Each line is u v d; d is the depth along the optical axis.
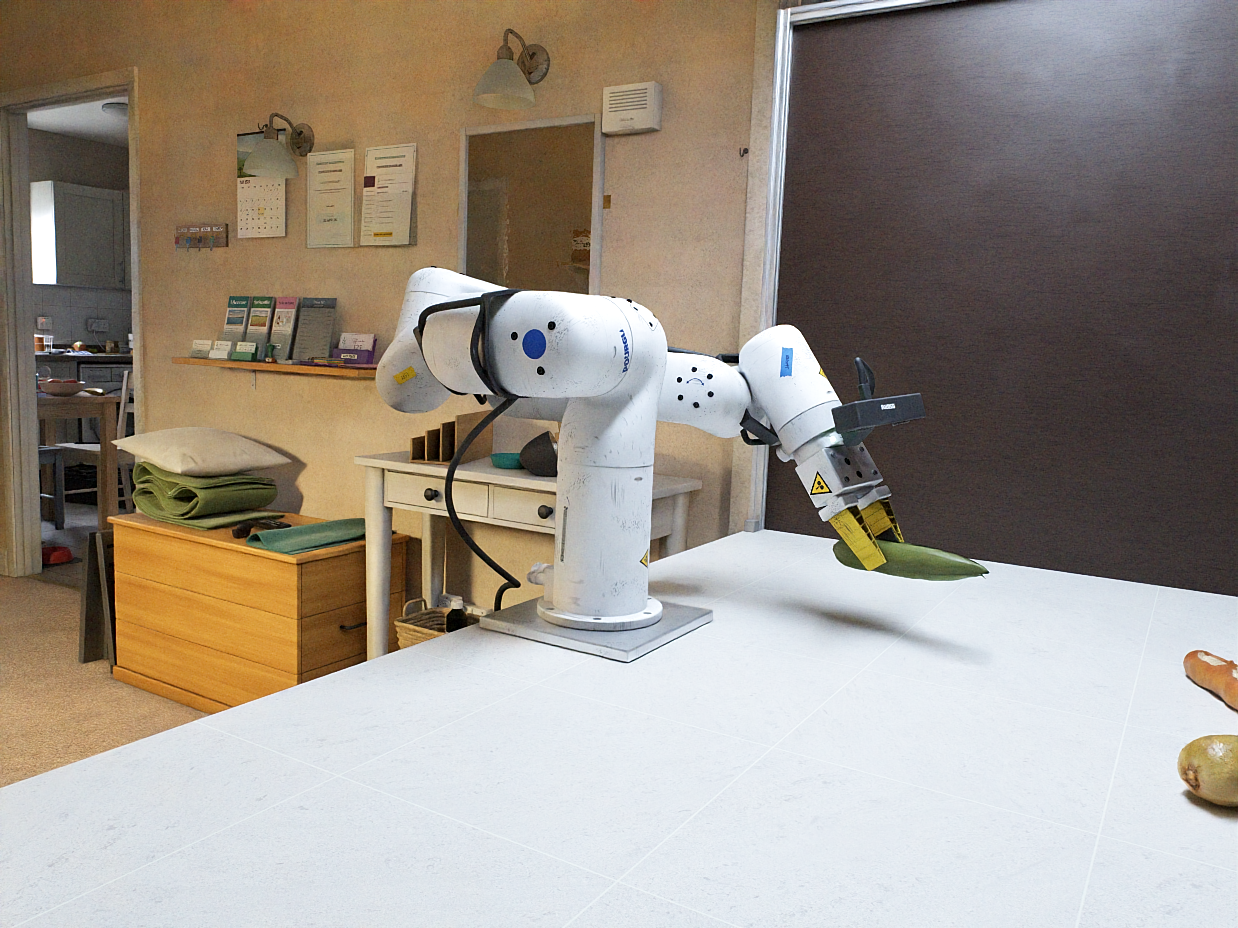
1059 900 0.505
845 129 1.403
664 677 0.822
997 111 1.294
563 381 0.837
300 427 3.202
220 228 3.314
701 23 2.330
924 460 1.382
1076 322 1.265
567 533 0.924
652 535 2.291
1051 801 0.618
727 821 0.575
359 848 0.529
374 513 2.606
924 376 1.373
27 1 3.849
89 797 0.573
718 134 2.330
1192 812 0.611
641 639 0.886
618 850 0.537
